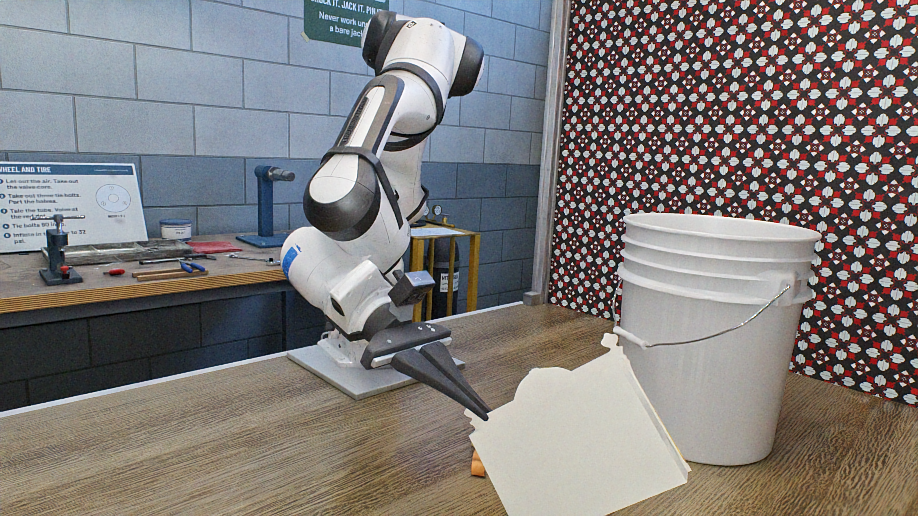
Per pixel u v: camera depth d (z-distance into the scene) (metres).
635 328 0.968
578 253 1.759
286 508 0.762
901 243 1.178
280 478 0.828
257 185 2.359
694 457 0.923
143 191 2.270
